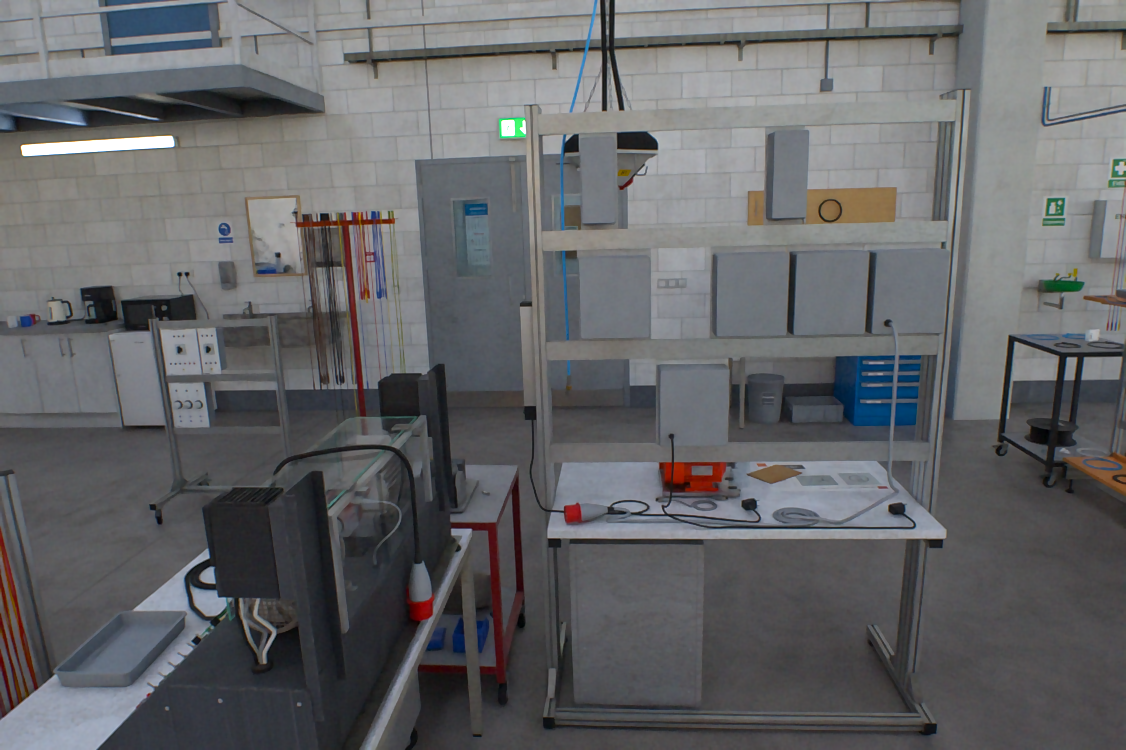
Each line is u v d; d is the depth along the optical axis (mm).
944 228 2154
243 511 1149
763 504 2422
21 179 6483
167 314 6190
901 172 5883
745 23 5726
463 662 2580
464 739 2435
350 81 6067
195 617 1827
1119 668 2653
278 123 6192
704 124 2144
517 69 5942
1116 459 4158
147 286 6617
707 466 2497
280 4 5970
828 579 3403
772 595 3282
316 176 6269
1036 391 6190
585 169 2122
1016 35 5149
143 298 6282
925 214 5941
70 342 6177
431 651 2652
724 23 5738
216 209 6404
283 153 6246
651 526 2283
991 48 5182
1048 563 3460
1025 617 3018
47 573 3683
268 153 6257
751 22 5721
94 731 1411
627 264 2174
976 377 5724
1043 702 2494
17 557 1854
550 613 2558
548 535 2285
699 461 2379
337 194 6290
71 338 6168
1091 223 5848
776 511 2337
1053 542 3671
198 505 4545
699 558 2359
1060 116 5687
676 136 5962
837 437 5479
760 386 5807
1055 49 5580
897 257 2107
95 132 6333
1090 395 6160
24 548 1863
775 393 5810
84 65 4858
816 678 2688
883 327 2156
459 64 5969
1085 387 6149
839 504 2399
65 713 1466
